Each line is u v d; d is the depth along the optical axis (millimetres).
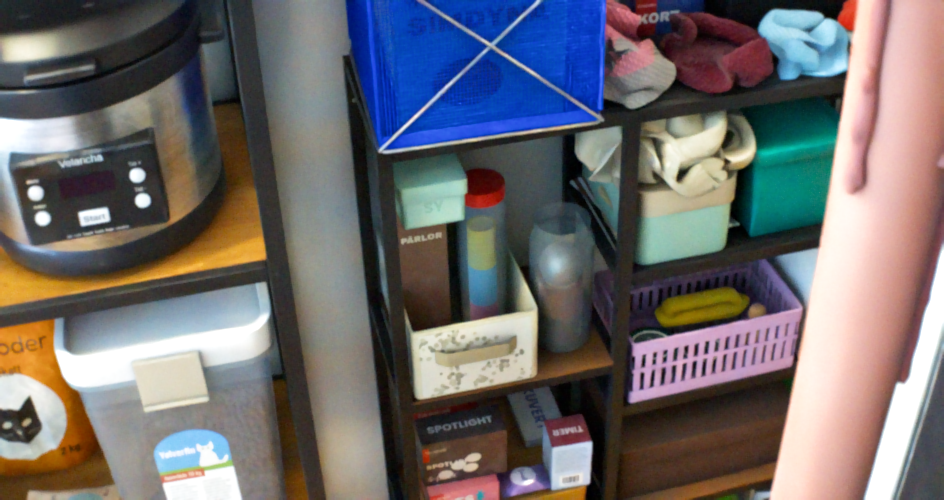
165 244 1233
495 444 1710
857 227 211
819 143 1507
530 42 1295
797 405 245
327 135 1616
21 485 1630
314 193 1665
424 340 1524
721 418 1835
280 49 1525
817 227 1613
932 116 194
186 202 1237
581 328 1692
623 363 1636
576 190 1710
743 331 1668
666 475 1849
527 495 1765
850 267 217
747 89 1434
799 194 1566
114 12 1095
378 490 2044
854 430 238
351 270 1757
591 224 1643
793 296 1699
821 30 1453
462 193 1423
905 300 219
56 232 1166
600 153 1524
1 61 1066
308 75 1557
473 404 1783
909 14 184
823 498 251
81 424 1638
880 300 218
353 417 1929
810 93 1450
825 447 243
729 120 1516
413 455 1638
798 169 1535
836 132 1537
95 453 1682
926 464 456
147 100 1143
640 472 1828
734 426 1820
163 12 1123
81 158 1126
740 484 1873
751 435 1841
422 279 1586
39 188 1130
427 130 1333
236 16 1068
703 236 1552
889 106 195
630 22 1496
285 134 1599
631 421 1839
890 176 202
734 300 1788
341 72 1567
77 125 1114
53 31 1071
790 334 1699
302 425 1377
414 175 1423
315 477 1432
